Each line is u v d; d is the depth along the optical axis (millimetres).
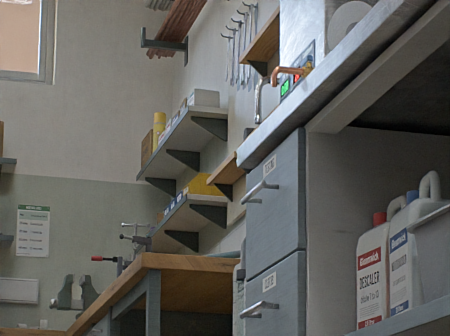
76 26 6779
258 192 2788
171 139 5914
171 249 6447
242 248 3371
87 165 6662
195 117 5560
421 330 2022
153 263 4080
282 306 2563
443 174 2581
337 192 2516
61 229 6568
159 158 6234
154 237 6173
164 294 4571
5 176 6542
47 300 6486
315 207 2498
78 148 6666
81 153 6665
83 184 6639
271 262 2658
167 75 6861
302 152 2523
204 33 6161
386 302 2317
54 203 6582
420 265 2032
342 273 2489
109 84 6770
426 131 2605
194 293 4540
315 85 2362
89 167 6663
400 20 2025
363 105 2354
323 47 2550
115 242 6628
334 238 2497
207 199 5432
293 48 2755
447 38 2018
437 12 1921
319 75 2342
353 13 2397
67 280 5482
